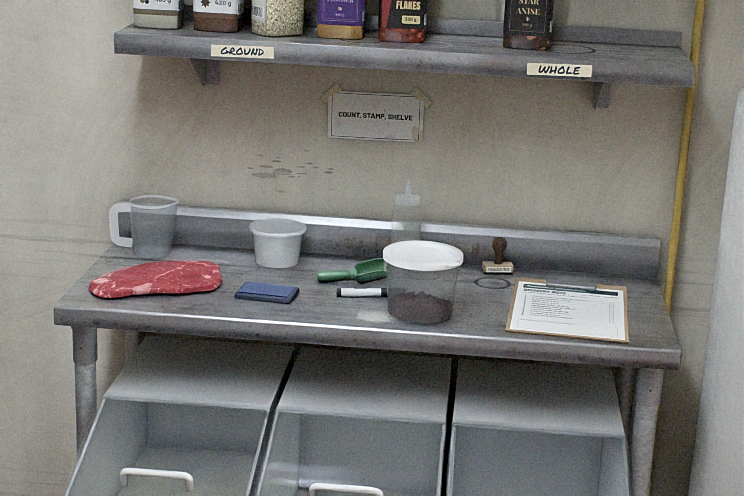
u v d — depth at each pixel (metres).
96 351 2.632
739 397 2.527
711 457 2.622
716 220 2.876
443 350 2.523
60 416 3.146
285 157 2.920
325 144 2.904
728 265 2.536
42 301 3.067
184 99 2.903
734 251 2.512
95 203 2.989
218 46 2.618
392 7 2.646
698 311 2.937
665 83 2.564
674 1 2.754
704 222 2.879
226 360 2.858
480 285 2.786
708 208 2.870
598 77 2.572
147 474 2.425
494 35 2.799
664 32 2.766
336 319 2.559
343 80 2.861
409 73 2.844
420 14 2.649
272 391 2.714
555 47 2.697
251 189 2.948
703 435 2.658
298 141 2.908
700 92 2.802
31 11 2.878
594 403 2.726
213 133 2.919
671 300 2.885
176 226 2.952
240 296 2.641
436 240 2.909
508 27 2.642
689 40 2.773
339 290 2.673
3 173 2.988
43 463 3.185
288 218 2.930
